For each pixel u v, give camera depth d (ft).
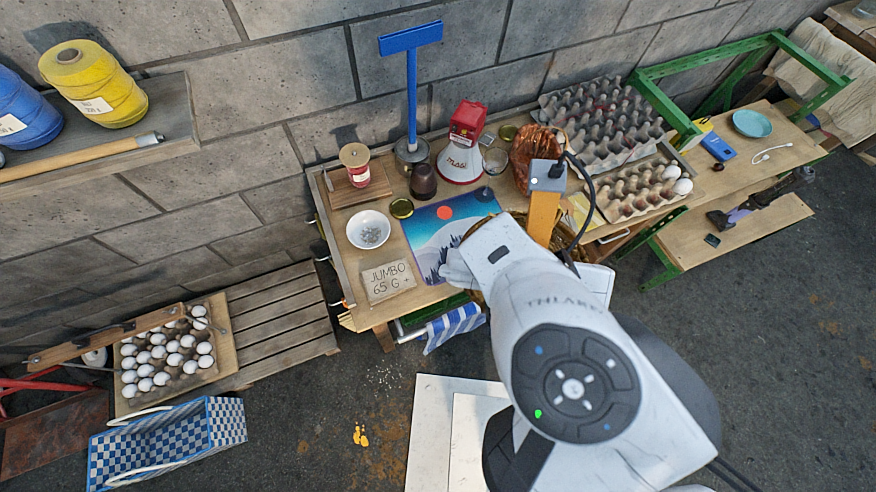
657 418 0.655
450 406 4.214
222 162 2.880
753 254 5.283
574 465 0.765
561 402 0.624
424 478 3.882
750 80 5.415
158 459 3.930
